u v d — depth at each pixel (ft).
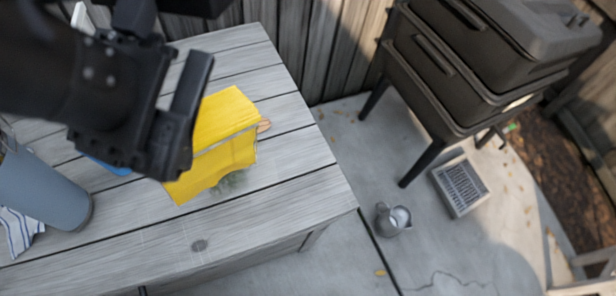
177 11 0.531
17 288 0.929
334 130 3.816
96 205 1.240
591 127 3.599
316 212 1.333
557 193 3.522
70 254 1.086
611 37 2.770
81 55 0.345
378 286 2.758
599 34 1.613
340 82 3.920
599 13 2.829
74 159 1.376
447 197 3.226
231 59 1.857
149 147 0.576
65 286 0.998
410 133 3.892
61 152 1.377
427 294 2.712
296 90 1.748
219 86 1.717
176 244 1.192
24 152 0.776
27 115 0.303
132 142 0.514
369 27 3.126
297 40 2.892
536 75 1.783
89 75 0.364
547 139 4.138
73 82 0.339
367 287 2.750
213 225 1.259
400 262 2.910
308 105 4.109
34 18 0.214
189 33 2.274
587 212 3.328
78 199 1.089
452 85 2.099
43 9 0.274
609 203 3.396
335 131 3.809
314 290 2.711
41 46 0.264
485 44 1.653
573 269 2.800
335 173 1.453
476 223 3.195
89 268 1.068
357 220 3.161
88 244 1.154
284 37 2.785
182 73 0.598
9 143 0.693
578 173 3.773
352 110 4.030
